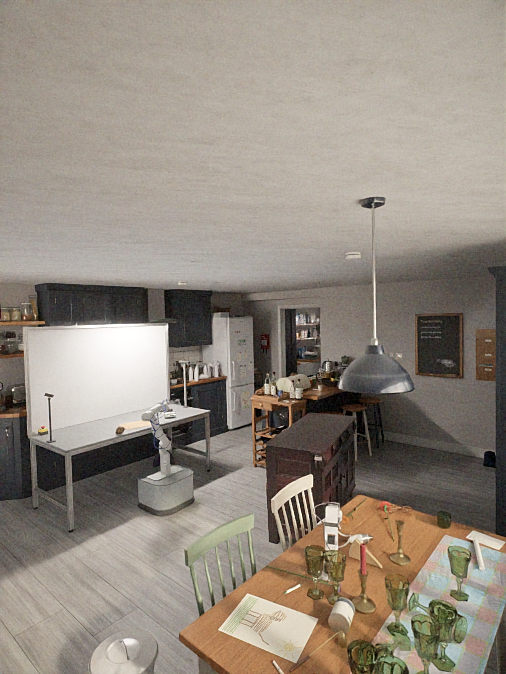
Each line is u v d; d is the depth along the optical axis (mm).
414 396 5627
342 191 1480
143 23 619
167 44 667
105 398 4604
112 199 1513
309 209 1719
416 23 632
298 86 798
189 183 1354
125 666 1758
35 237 2159
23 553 3216
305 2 585
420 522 2115
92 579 2873
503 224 2103
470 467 4788
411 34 657
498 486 2499
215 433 6321
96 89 792
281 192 1475
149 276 4232
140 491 3917
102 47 671
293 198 1554
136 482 4571
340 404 5645
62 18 605
